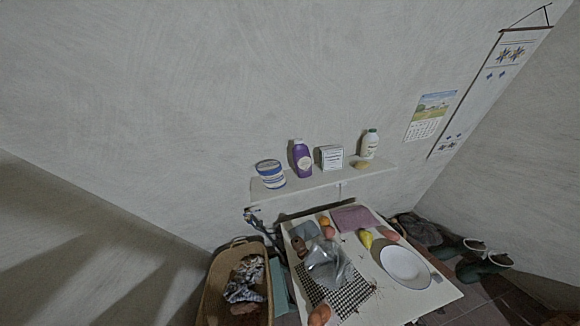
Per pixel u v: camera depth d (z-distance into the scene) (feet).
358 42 1.429
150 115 1.362
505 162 2.716
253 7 1.098
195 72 1.250
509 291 3.112
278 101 1.588
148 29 1.033
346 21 1.299
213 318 2.257
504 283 3.232
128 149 1.499
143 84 1.211
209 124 1.552
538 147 2.325
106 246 1.657
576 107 1.943
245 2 1.071
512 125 2.493
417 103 2.129
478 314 2.866
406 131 2.461
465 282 3.252
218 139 1.684
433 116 2.385
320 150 1.881
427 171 3.635
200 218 2.495
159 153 1.608
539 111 2.208
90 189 1.663
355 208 2.826
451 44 1.692
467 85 2.162
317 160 2.341
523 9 1.652
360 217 2.590
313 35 1.301
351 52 1.469
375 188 3.483
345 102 1.810
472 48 1.796
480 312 2.887
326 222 2.524
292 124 1.811
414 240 4.306
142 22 1.006
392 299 1.649
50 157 1.366
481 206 3.294
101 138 1.376
